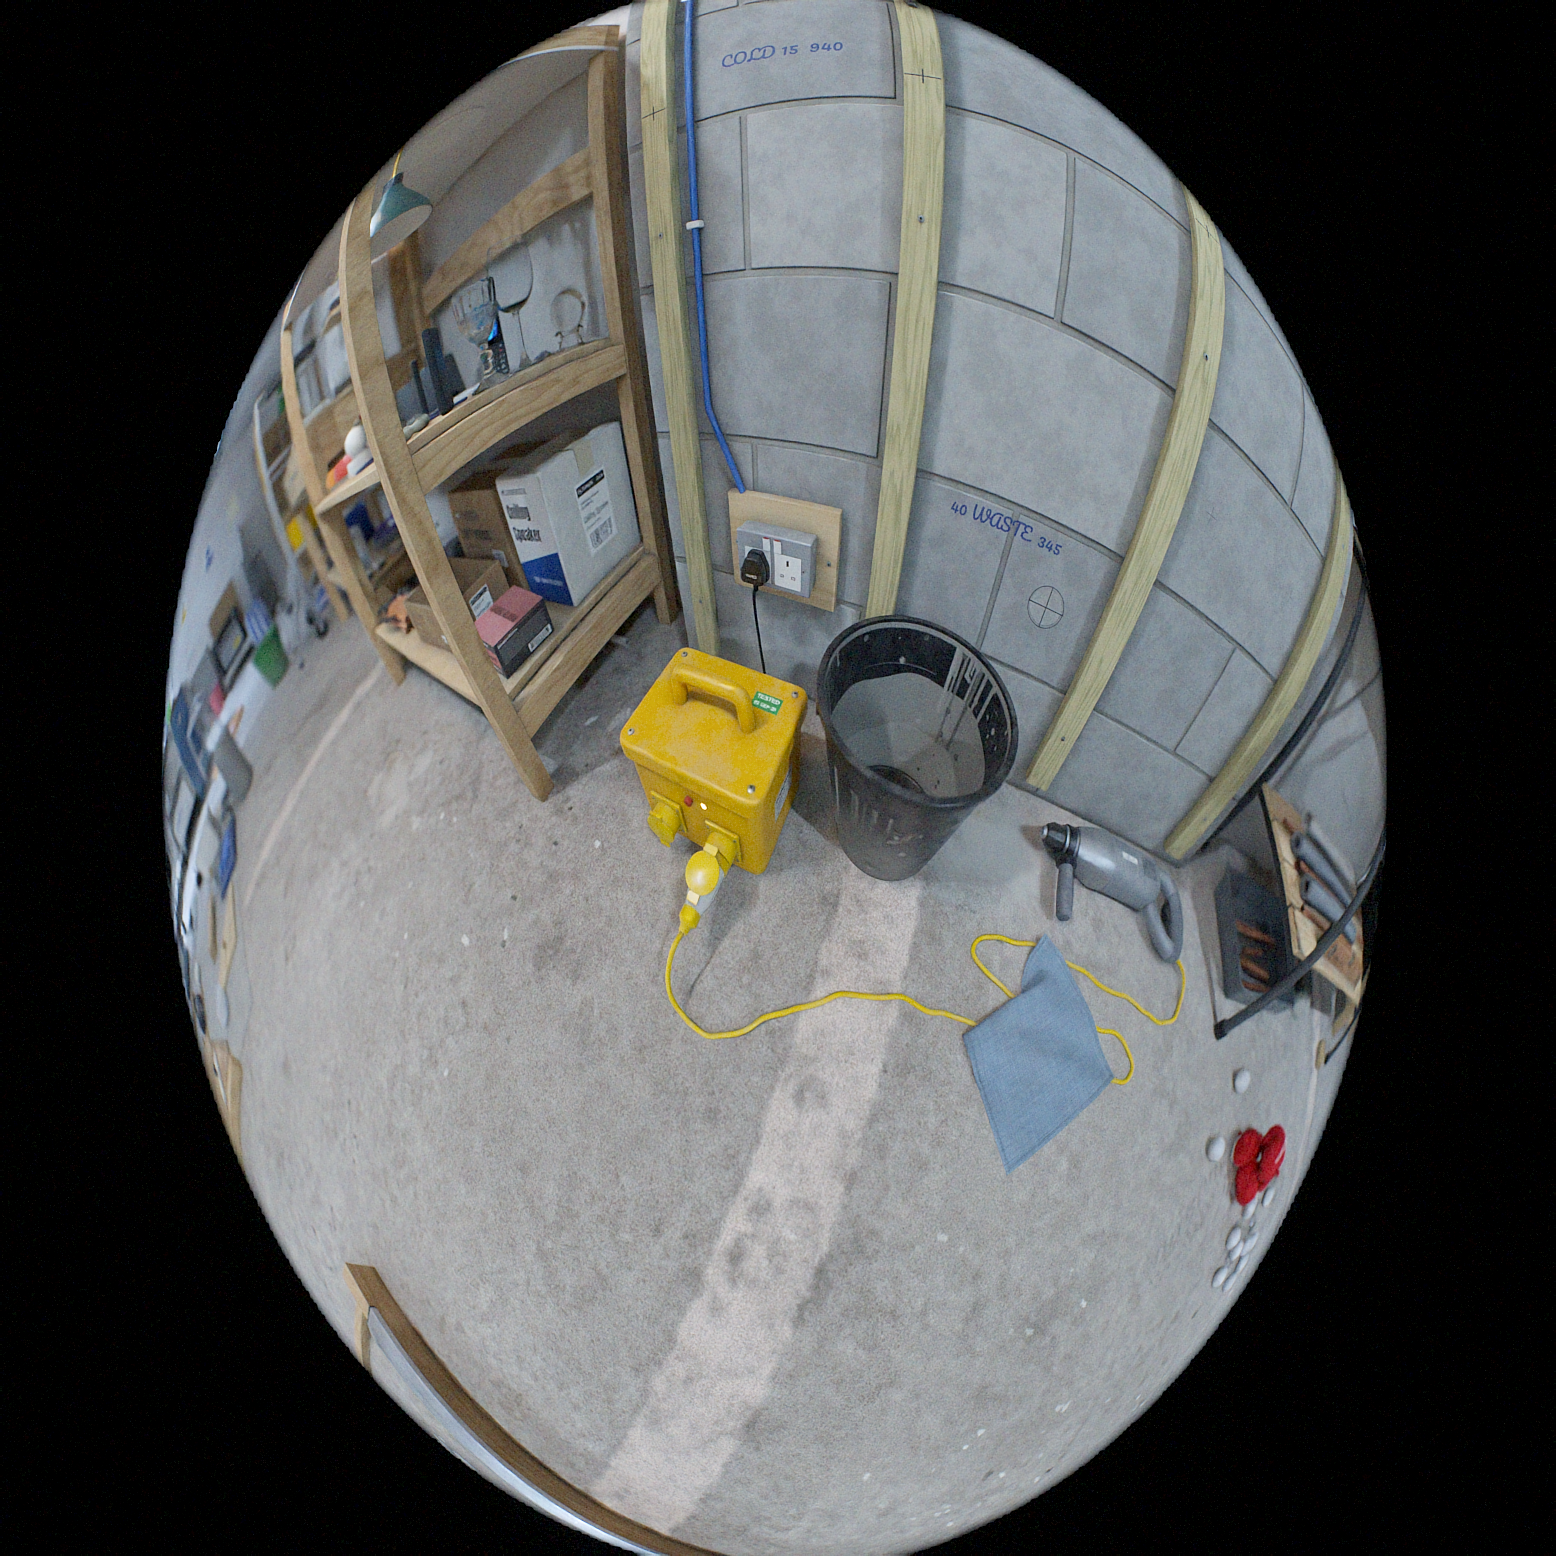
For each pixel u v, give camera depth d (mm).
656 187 340
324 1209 262
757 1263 412
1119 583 445
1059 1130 461
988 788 469
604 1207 442
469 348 783
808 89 208
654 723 632
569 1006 596
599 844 753
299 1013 481
